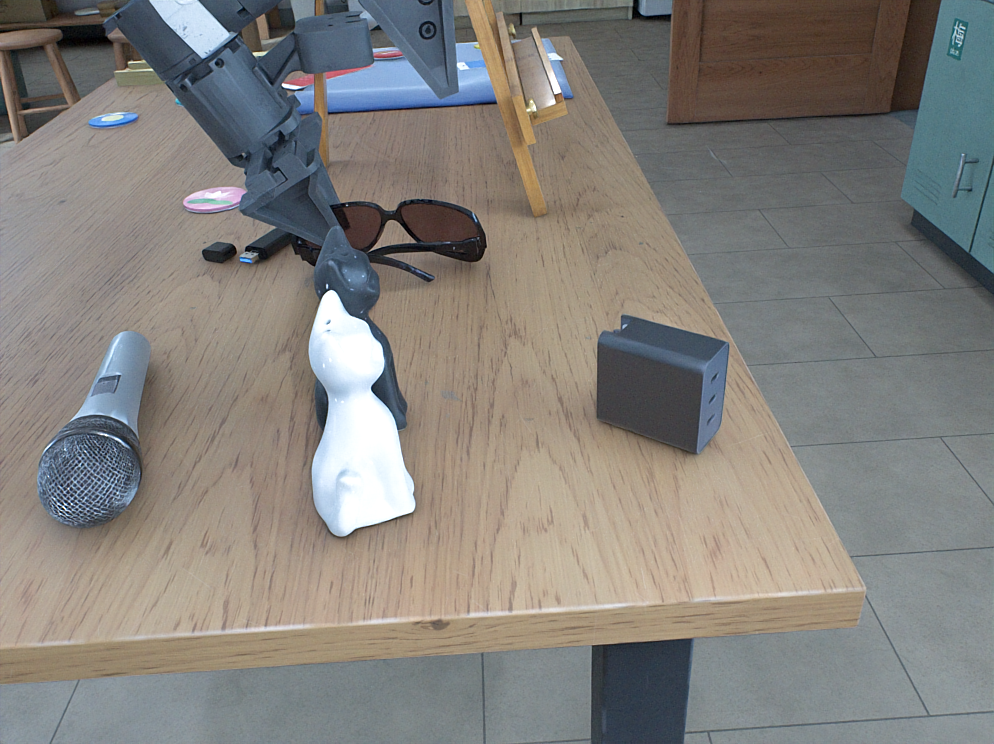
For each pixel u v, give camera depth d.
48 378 0.547
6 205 0.827
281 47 0.553
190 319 0.607
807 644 1.260
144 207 0.804
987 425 1.684
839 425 1.708
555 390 0.507
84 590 0.387
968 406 1.741
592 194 0.776
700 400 0.425
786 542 0.391
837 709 1.166
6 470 0.466
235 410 0.505
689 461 0.444
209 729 1.187
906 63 3.389
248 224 0.755
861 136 3.230
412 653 0.375
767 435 0.460
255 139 0.558
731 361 0.524
